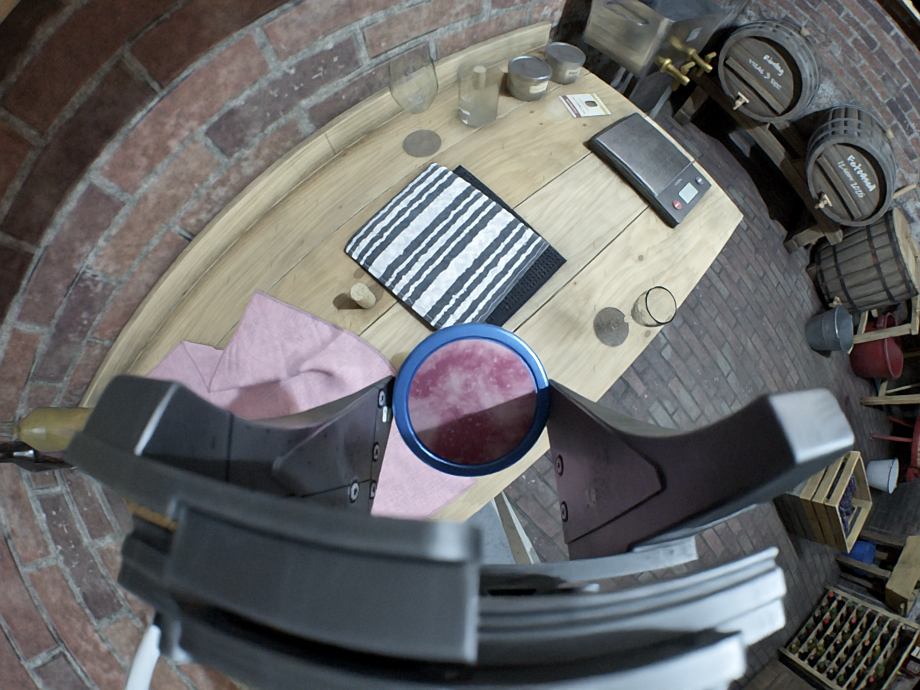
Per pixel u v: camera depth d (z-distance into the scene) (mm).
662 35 370
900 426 1097
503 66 511
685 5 436
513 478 410
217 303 447
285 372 408
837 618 717
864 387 1234
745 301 1324
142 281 367
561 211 461
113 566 292
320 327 438
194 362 429
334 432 82
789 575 1078
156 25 131
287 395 425
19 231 138
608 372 428
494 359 128
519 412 130
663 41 384
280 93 322
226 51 218
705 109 1521
